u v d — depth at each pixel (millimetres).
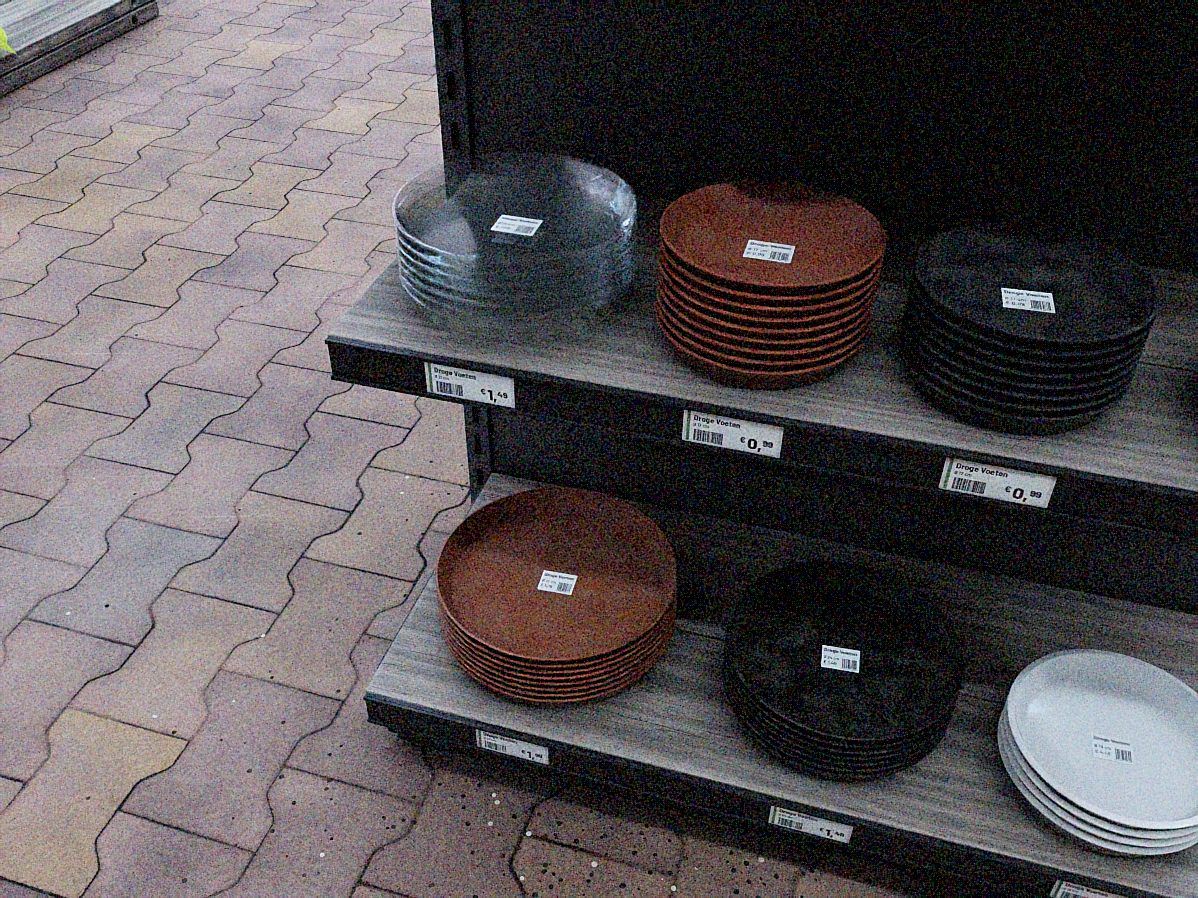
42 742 1246
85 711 1280
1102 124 944
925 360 811
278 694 1301
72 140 2532
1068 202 992
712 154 1062
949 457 787
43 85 2794
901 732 1012
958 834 996
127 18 3096
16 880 1116
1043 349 748
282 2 3331
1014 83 945
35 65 2810
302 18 3216
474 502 1383
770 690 1048
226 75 2857
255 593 1428
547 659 1036
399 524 1532
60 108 2679
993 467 784
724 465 1286
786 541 1293
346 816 1175
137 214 2249
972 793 1029
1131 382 852
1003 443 792
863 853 1117
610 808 1185
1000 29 923
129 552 1485
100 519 1536
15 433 1685
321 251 2134
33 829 1161
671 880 1121
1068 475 767
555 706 1095
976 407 786
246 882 1116
